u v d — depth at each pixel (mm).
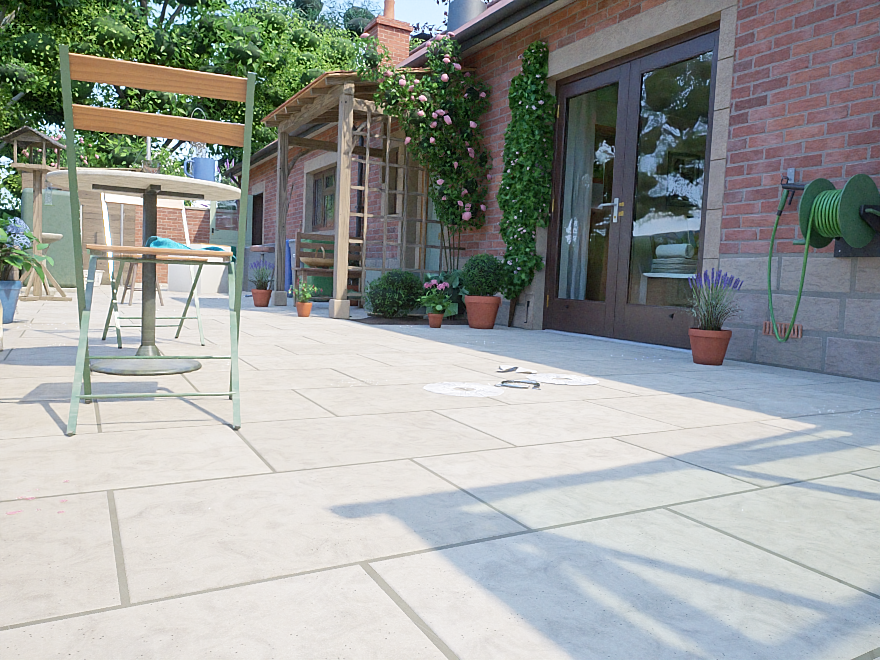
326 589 853
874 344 3175
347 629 759
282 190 7556
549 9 5261
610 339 4861
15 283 4111
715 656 736
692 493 1321
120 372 2407
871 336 3188
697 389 2680
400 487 1277
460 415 1971
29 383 2179
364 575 898
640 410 2175
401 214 7755
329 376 2606
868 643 779
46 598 799
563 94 5369
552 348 4089
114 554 930
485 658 712
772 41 3645
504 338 4645
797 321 3511
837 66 3332
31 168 6443
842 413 2286
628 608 836
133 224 12247
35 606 780
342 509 1143
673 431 1879
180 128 1605
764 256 3683
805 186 3412
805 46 3477
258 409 1929
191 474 1298
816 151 3427
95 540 973
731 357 3865
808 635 791
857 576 962
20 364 2556
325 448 1533
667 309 4421
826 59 3380
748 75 3771
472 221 6059
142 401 1969
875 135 3172
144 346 2572
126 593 822
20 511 1062
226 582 858
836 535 1124
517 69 5737
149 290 2564
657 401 2364
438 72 5948
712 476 1447
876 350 3167
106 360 2563
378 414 1937
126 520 1052
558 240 5432
